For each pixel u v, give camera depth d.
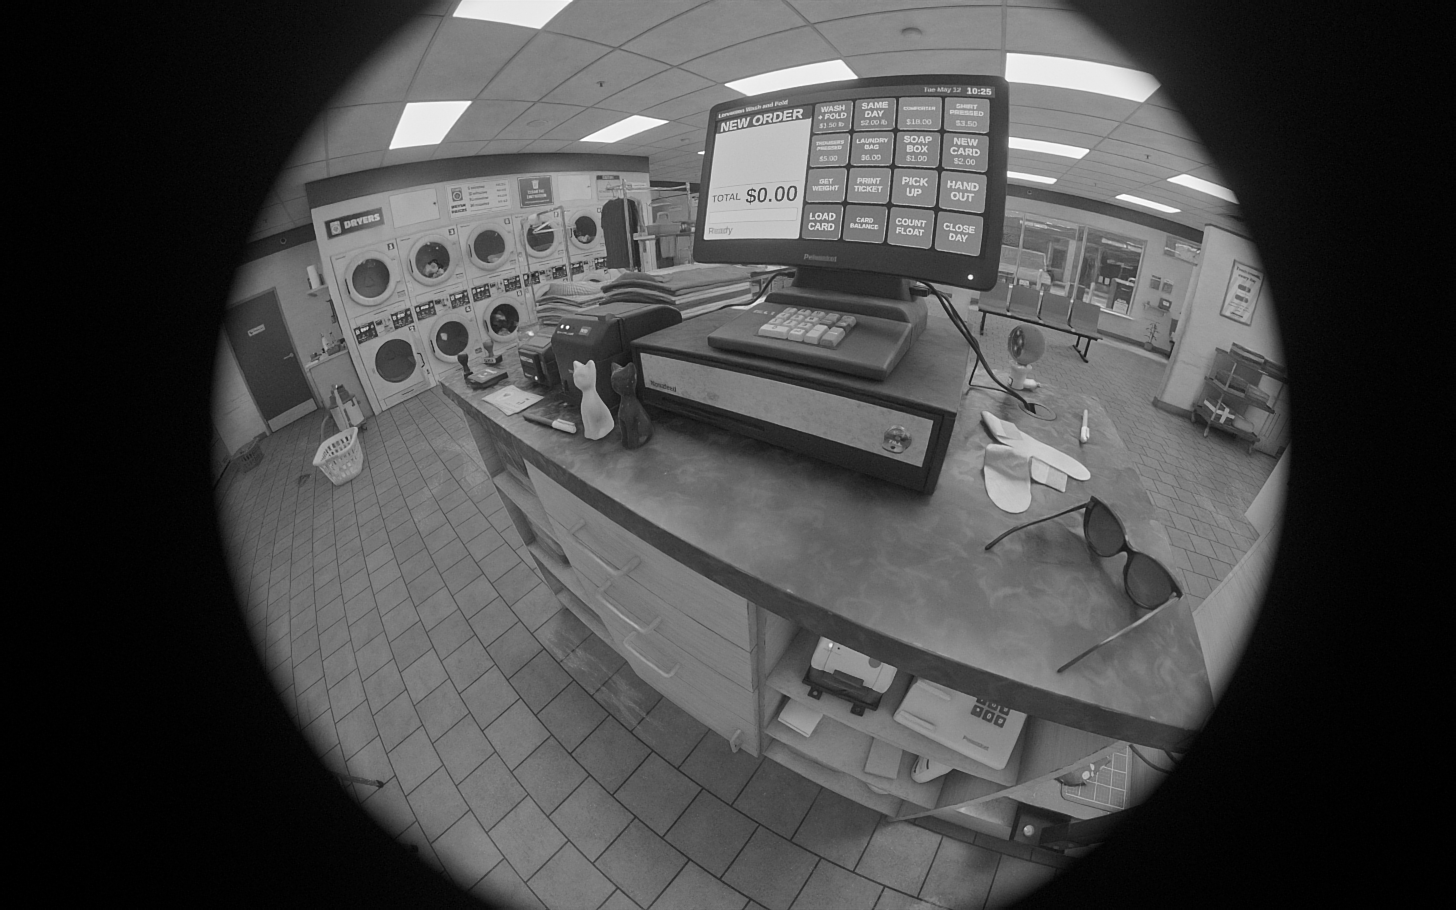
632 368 0.441
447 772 0.700
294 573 1.221
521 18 1.068
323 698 0.737
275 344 2.780
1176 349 2.511
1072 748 0.246
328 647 0.938
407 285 3.126
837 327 0.431
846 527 0.353
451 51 1.119
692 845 0.652
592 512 0.492
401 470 2.224
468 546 1.630
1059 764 0.250
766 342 0.432
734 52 1.937
